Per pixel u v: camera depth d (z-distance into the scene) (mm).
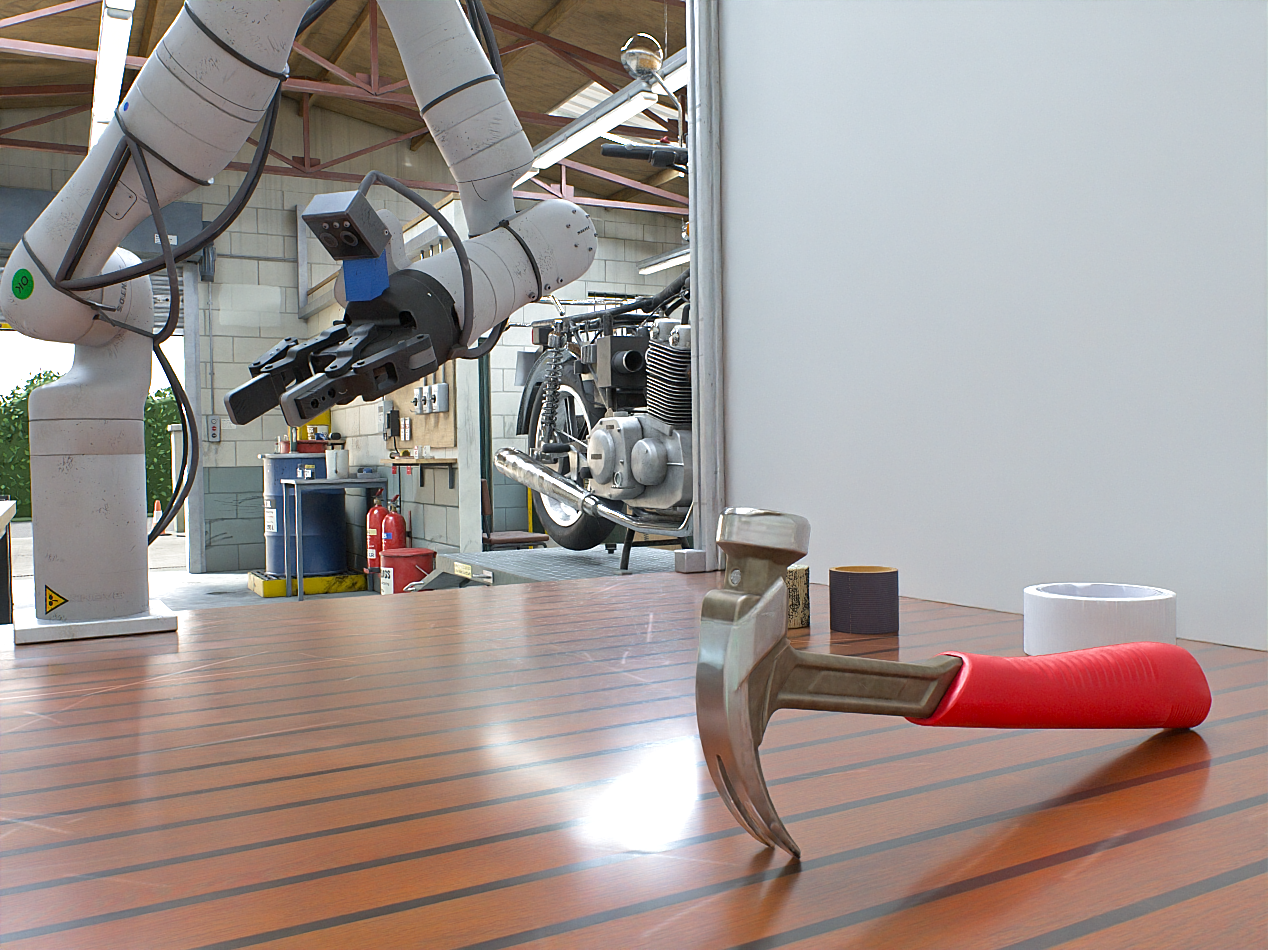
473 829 441
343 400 708
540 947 335
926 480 1075
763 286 1295
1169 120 842
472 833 436
